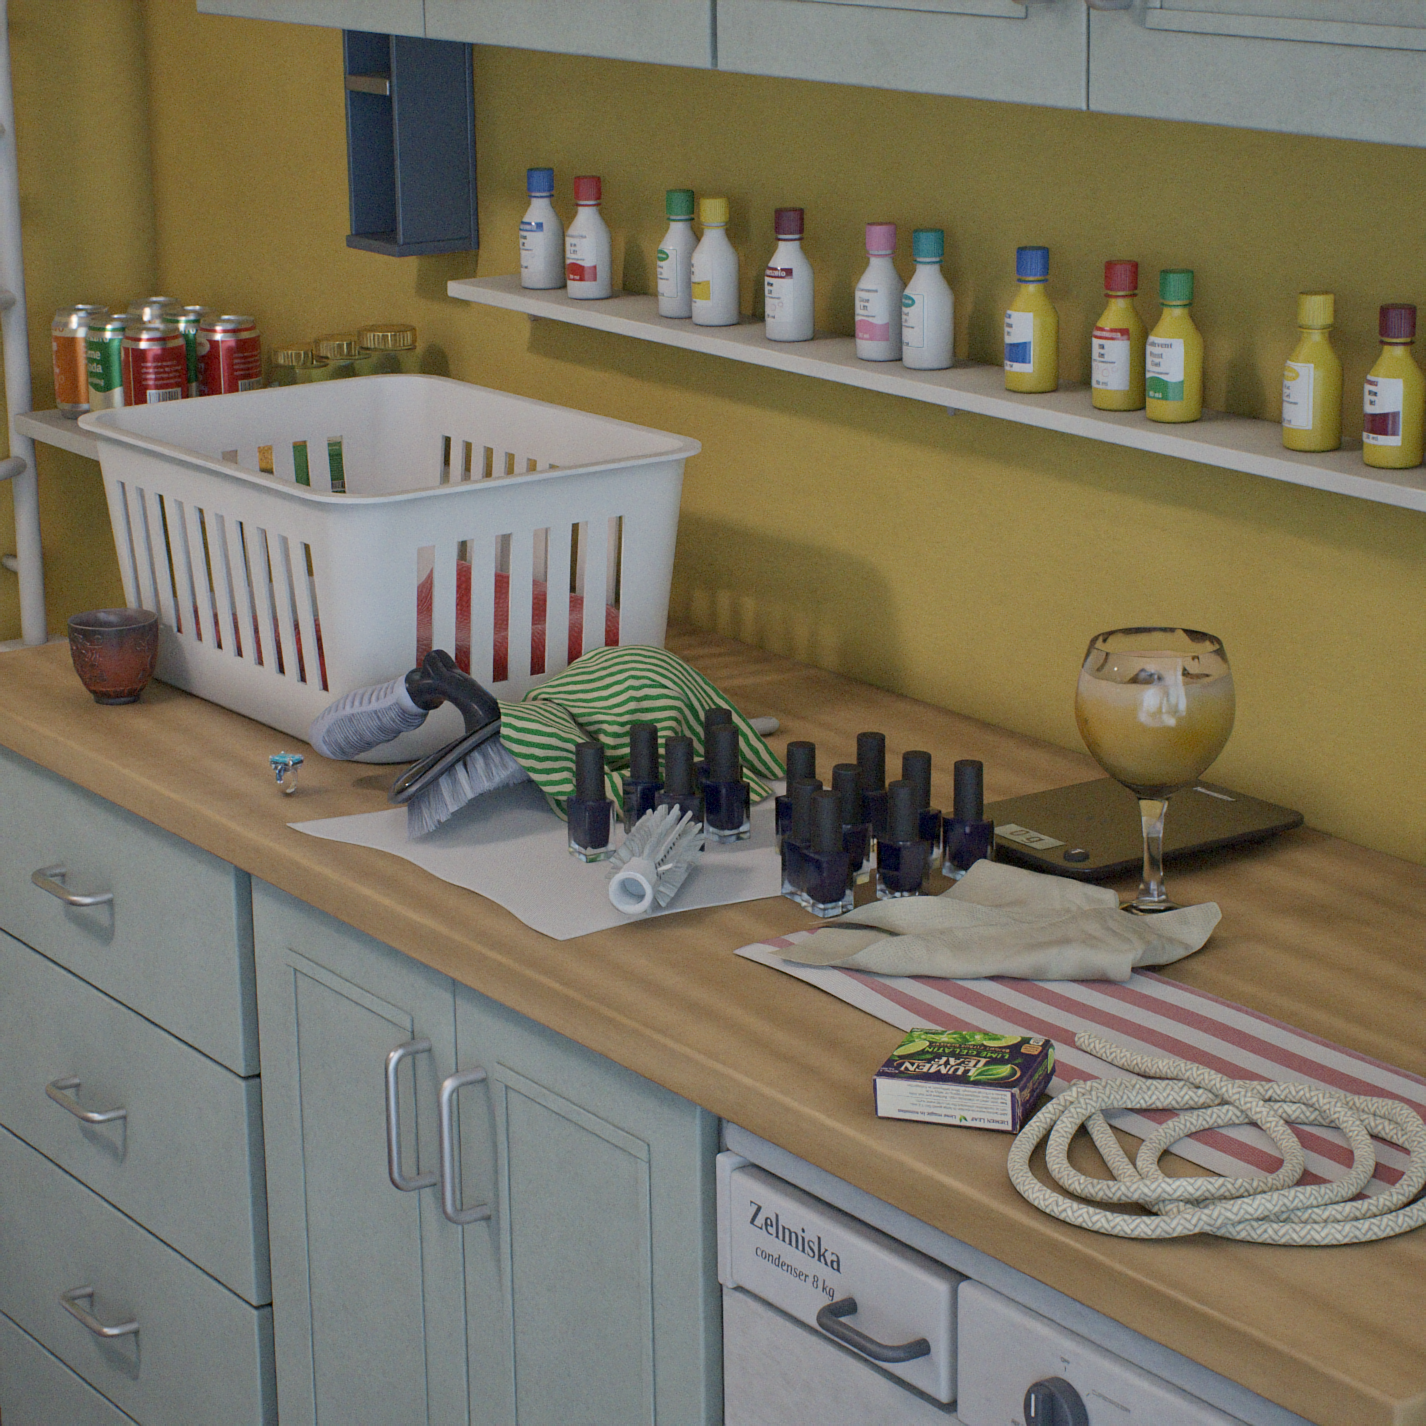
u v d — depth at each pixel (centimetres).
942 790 273.6
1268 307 257.9
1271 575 262.1
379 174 349.9
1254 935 239.4
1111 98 219.7
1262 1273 186.8
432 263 355.3
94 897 293.1
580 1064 235.4
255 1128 280.3
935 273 281.4
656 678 271.6
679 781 257.3
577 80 328.3
